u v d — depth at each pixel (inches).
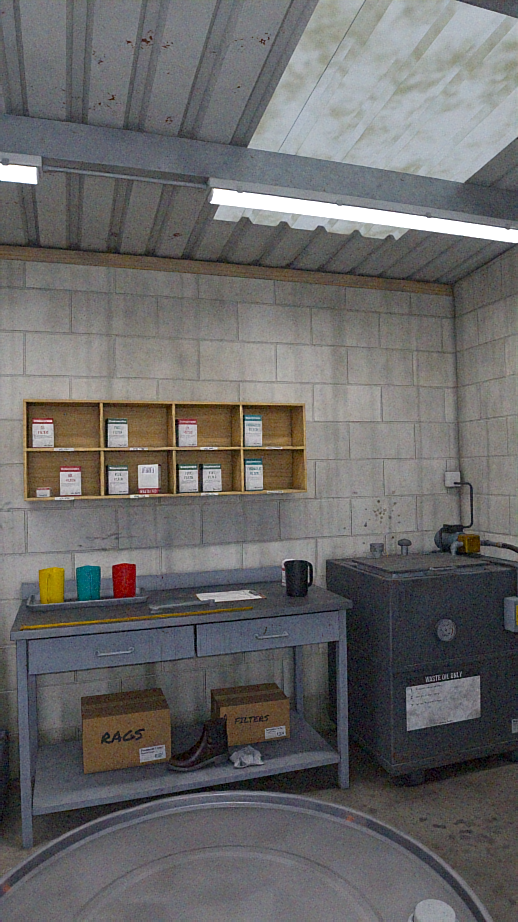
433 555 127.22
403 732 108.09
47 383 118.31
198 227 116.84
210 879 28.02
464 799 103.74
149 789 98.33
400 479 142.26
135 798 97.45
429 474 144.79
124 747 105.82
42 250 118.81
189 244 124.02
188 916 25.55
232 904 26.28
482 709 113.55
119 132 83.83
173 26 66.16
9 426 115.87
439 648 110.91
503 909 76.36
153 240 121.42
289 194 90.92
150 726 107.37
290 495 133.52
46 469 117.39
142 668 122.37
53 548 117.74
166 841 31.11
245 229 117.26
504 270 130.77
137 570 122.67
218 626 101.85
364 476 139.36
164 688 123.62
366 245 125.40
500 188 104.26
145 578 122.41
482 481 139.25
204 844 30.81
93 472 120.15
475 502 141.66
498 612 115.27
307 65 73.21
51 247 119.58
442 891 26.71
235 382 130.41
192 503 126.77
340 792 107.54
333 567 130.87
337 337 138.26
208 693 126.45
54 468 117.86
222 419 128.77
